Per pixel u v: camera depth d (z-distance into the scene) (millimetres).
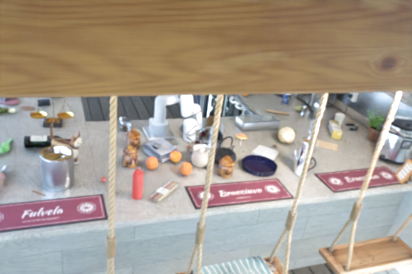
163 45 389
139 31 375
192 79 416
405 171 2646
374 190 2524
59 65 365
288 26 424
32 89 367
